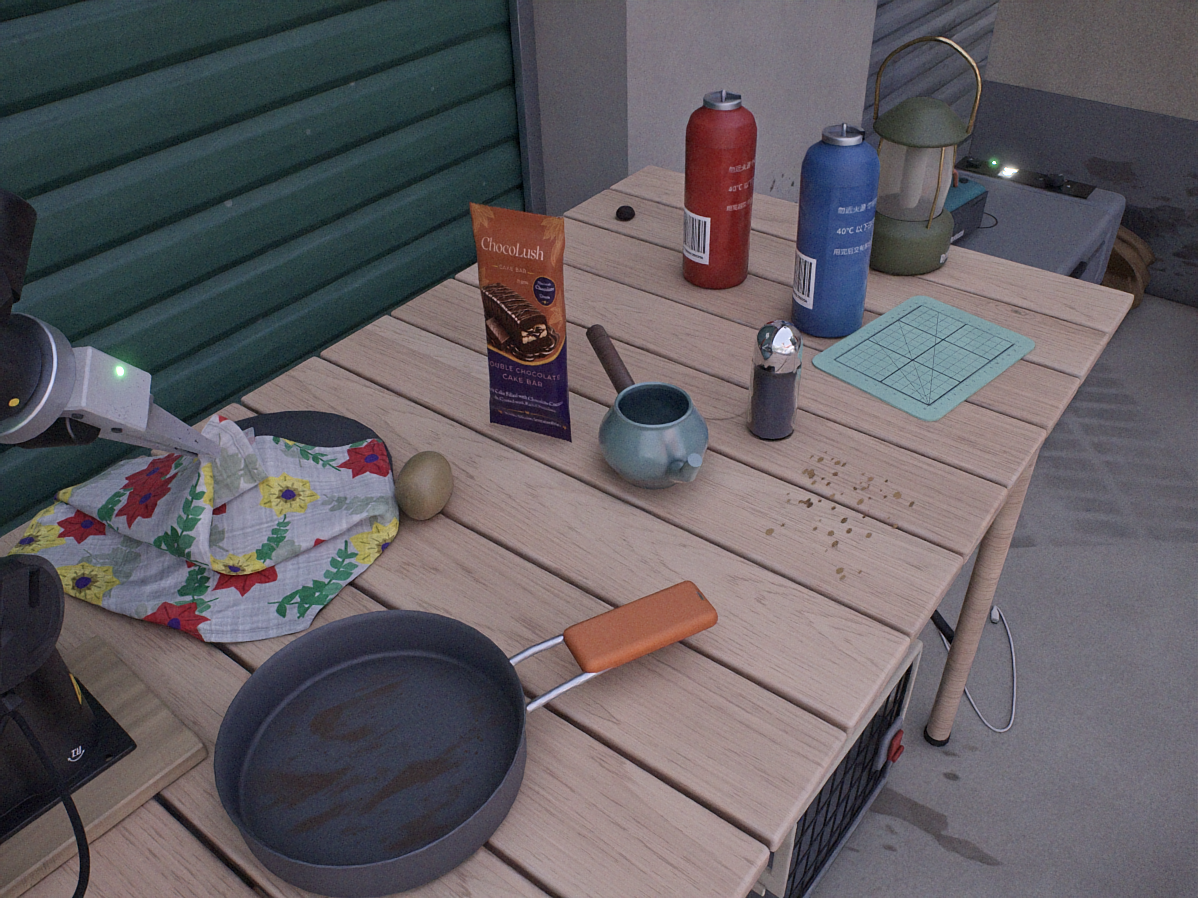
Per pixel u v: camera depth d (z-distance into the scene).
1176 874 1.231
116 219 0.980
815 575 0.693
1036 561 1.672
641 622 0.614
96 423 0.553
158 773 0.564
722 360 0.911
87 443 0.553
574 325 0.967
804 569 0.698
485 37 1.294
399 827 0.544
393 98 1.199
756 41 1.480
